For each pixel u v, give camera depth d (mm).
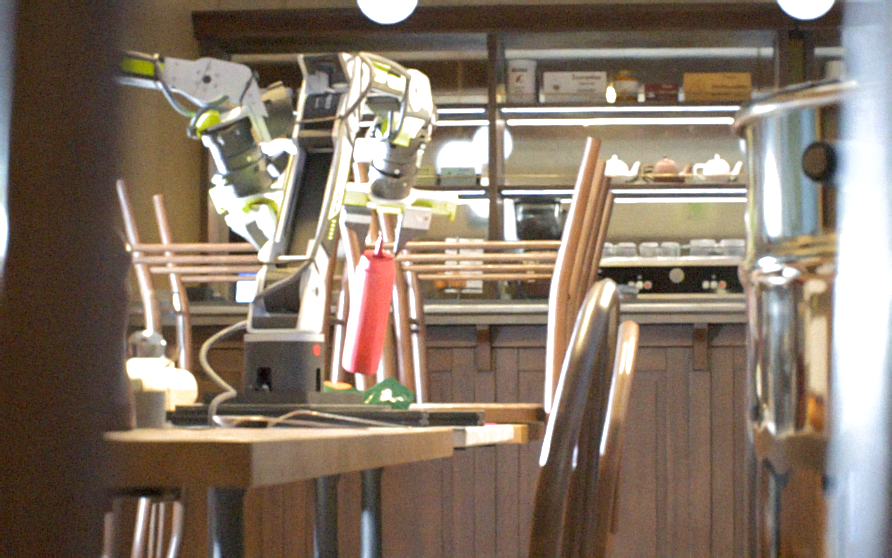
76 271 175
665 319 7145
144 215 9830
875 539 165
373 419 2736
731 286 9126
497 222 9461
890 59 170
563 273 3937
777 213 1624
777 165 1625
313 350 2855
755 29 9374
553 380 3933
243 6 9839
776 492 1617
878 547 165
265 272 2898
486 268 4558
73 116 176
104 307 177
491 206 9451
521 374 7309
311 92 3071
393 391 3325
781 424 1612
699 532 7213
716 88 9428
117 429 177
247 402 2821
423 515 7307
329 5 9806
